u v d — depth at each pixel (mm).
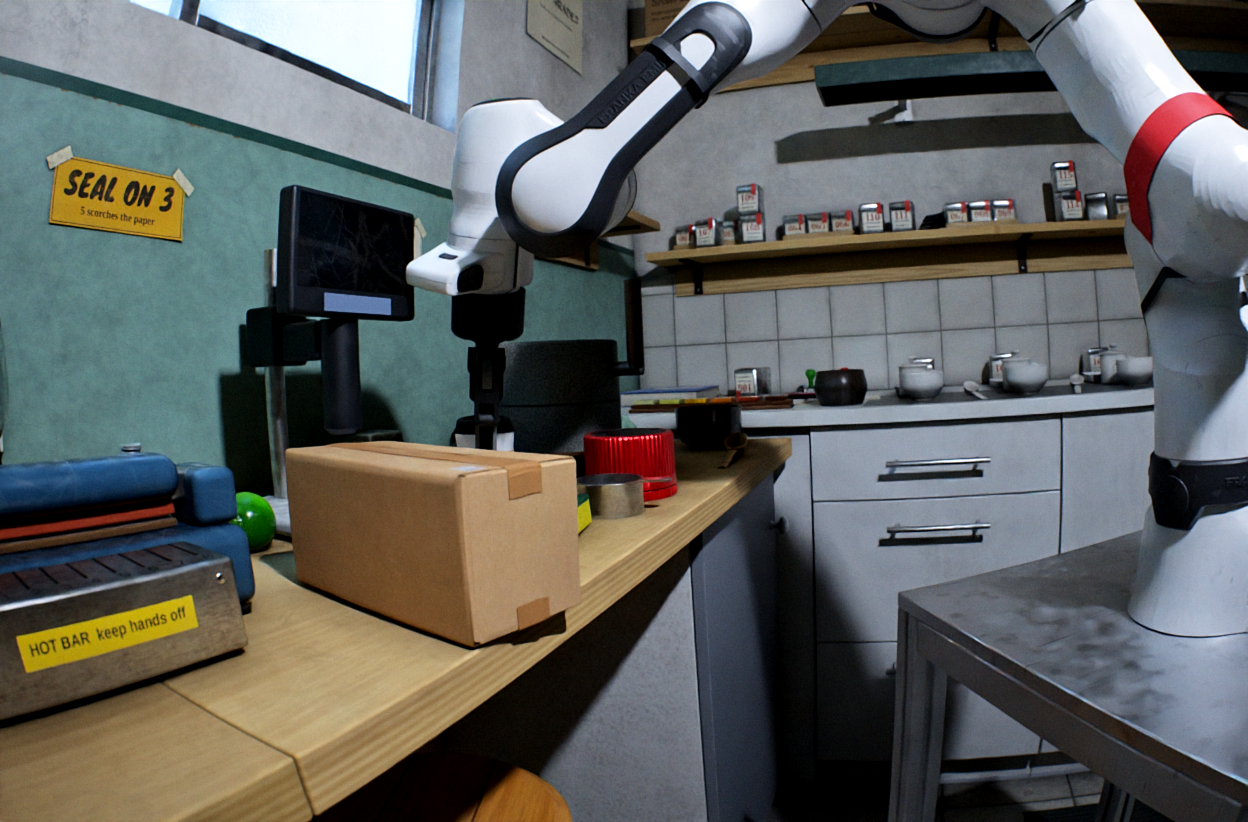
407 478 383
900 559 1326
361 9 1075
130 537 311
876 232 1772
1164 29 1634
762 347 1994
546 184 532
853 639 1344
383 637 367
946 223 1796
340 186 955
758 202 1858
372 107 1022
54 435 474
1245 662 357
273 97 810
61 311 494
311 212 583
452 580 365
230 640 298
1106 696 376
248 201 777
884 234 1754
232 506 386
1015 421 1275
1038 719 428
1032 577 646
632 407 1544
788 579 1394
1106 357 1433
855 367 1923
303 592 434
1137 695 365
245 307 772
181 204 664
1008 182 1827
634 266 2112
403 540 384
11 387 422
